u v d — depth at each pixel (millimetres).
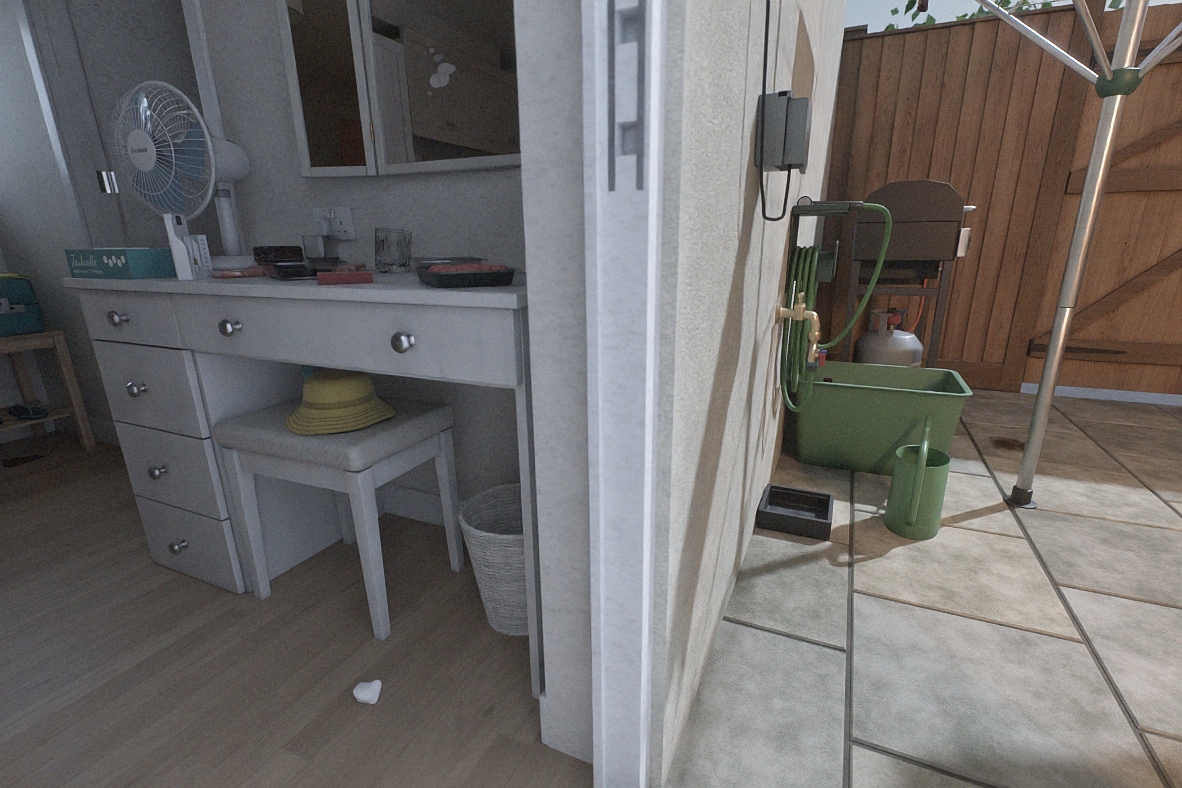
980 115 2744
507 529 1311
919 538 1545
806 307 1627
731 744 930
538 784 866
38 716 1001
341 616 1260
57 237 2127
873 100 2907
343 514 1529
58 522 1702
